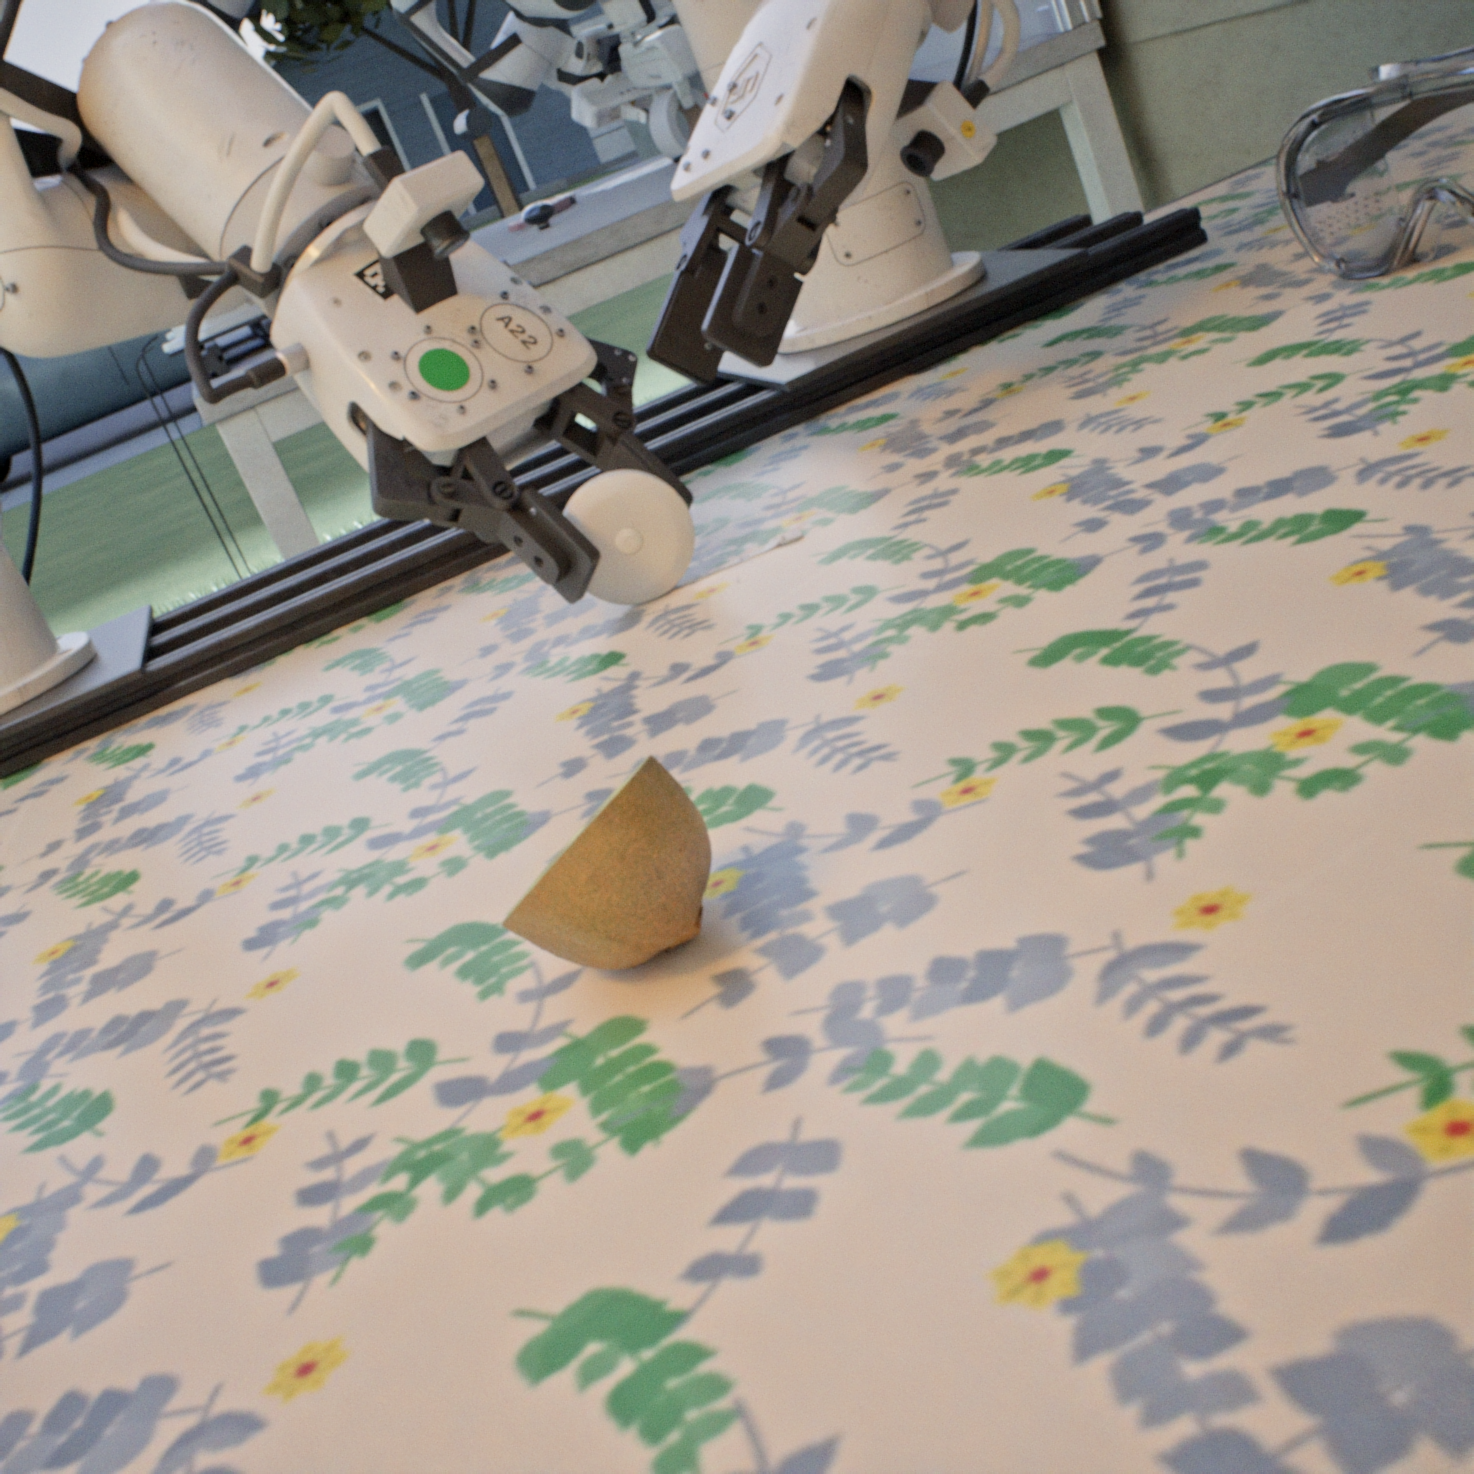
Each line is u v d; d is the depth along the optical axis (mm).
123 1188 429
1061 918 380
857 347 946
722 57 952
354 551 988
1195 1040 323
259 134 738
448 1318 331
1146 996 342
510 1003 442
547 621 774
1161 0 2234
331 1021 473
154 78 744
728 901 449
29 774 879
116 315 789
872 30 721
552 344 749
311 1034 470
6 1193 451
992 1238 294
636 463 742
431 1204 370
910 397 915
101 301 777
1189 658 480
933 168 787
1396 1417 232
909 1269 295
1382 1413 234
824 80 710
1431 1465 224
